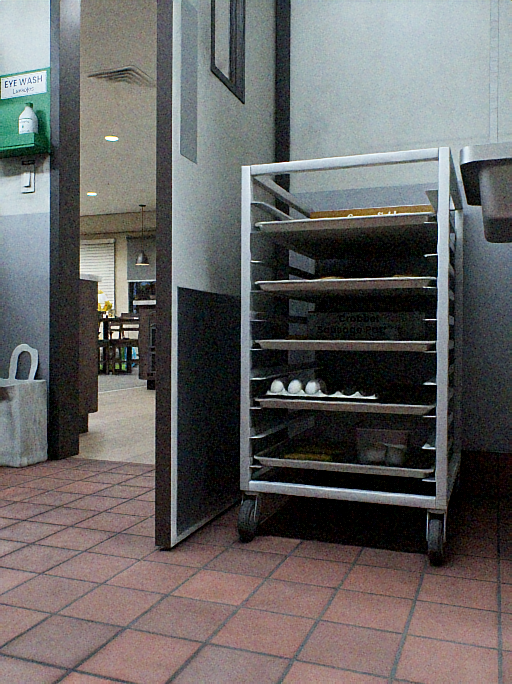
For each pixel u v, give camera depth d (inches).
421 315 79.02
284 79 92.29
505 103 82.36
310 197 91.44
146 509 76.70
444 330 58.76
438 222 58.90
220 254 73.00
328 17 90.42
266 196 89.18
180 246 62.94
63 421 107.76
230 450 76.43
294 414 80.21
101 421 154.51
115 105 244.34
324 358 90.92
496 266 82.80
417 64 86.19
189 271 65.00
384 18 87.68
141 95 234.01
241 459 65.92
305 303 91.83
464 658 41.56
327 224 63.15
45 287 107.74
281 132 92.51
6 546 63.05
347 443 75.00
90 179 360.87
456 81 84.45
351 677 39.17
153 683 38.38
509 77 82.17
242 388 65.81
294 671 39.84
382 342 60.91
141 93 232.07
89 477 93.75
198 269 67.14
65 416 108.25
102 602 49.97
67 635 44.45
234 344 77.42
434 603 50.10
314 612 48.36
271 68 90.89
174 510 62.16
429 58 85.63
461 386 82.55
